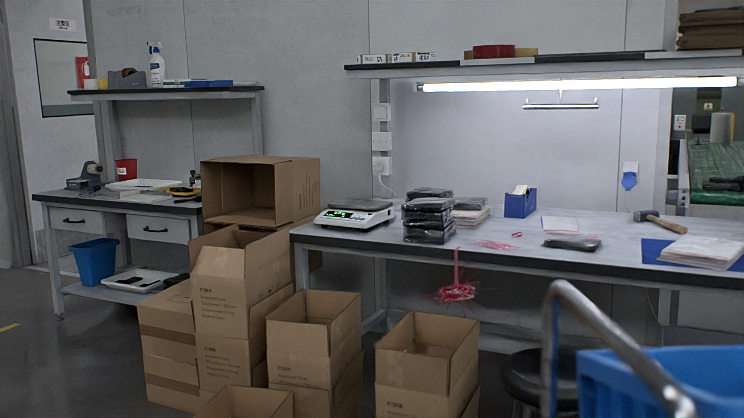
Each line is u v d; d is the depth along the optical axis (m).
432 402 1.751
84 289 3.564
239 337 2.162
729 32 2.060
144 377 2.862
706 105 9.751
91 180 3.737
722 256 1.837
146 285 3.513
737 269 1.813
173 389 2.554
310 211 2.869
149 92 3.372
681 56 2.145
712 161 3.372
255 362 2.201
